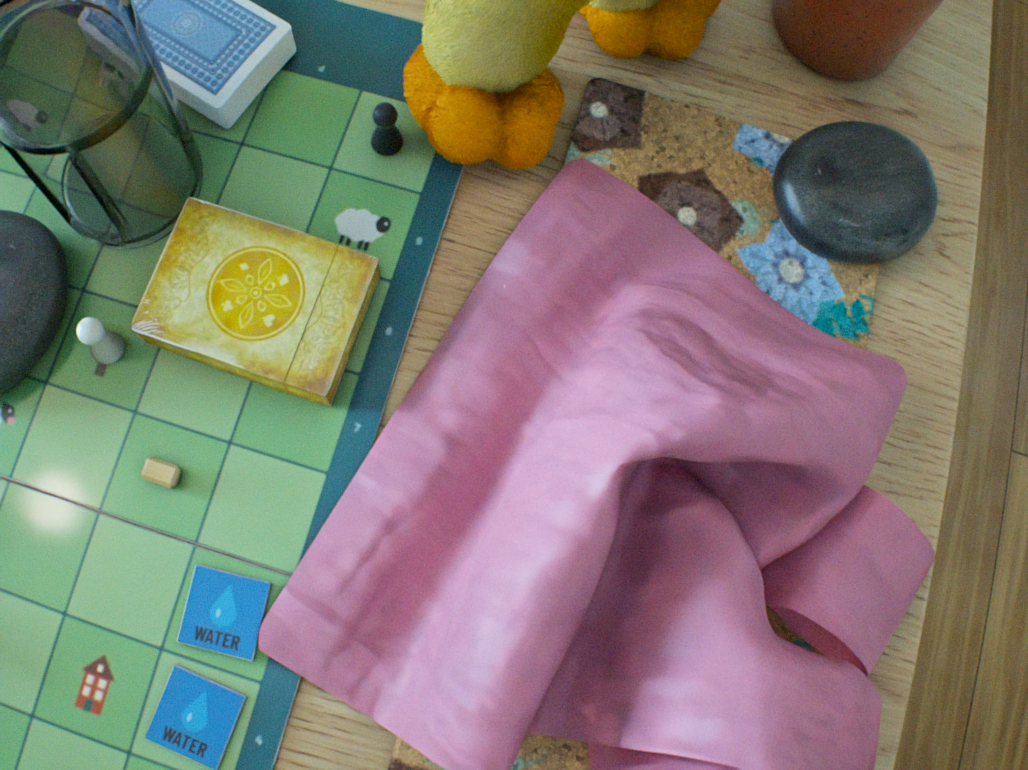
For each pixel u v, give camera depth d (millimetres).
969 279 443
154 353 401
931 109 467
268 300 390
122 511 383
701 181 442
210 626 372
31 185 417
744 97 458
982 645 1151
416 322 416
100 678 366
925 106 467
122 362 399
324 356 386
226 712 364
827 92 464
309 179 427
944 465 418
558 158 441
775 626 392
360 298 393
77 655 367
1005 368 1252
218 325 386
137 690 366
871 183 415
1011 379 1248
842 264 437
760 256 434
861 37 425
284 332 387
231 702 366
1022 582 1176
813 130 429
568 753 373
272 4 450
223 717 364
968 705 1129
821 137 423
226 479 390
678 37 440
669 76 458
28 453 386
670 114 450
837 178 414
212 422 396
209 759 359
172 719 362
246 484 390
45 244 385
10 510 379
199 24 422
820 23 432
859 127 426
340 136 434
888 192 415
